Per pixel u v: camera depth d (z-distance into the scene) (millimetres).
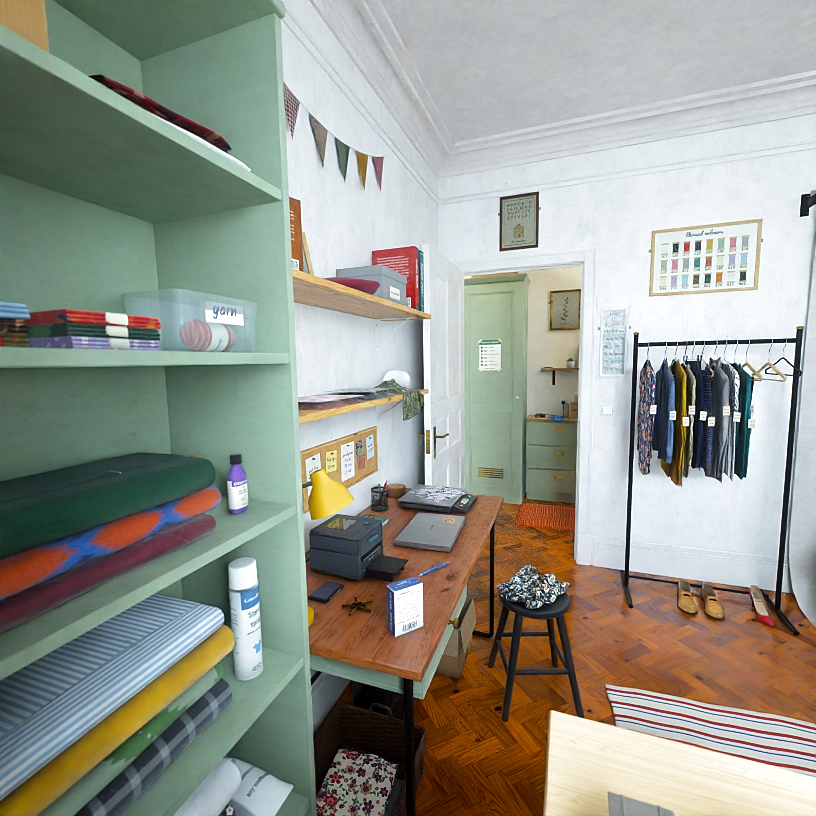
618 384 2834
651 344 2479
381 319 2133
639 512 2873
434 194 2986
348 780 1417
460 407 3084
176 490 669
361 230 1995
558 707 1781
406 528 1725
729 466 2258
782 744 1585
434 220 3058
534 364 4555
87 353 511
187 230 936
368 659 1001
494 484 4366
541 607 1723
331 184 1738
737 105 2419
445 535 1649
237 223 889
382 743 1562
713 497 2713
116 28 840
